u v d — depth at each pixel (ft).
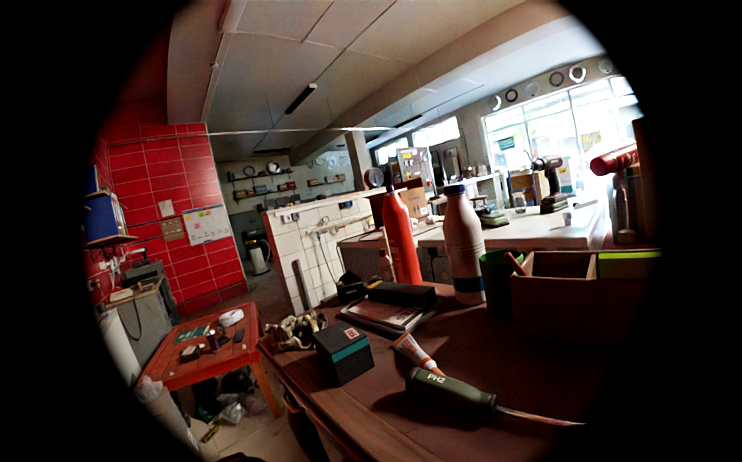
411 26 10.925
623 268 0.785
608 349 0.855
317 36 10.269
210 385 4.867
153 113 10.890
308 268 8.148
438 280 3.483
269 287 13.475
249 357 4.141
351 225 9.293
